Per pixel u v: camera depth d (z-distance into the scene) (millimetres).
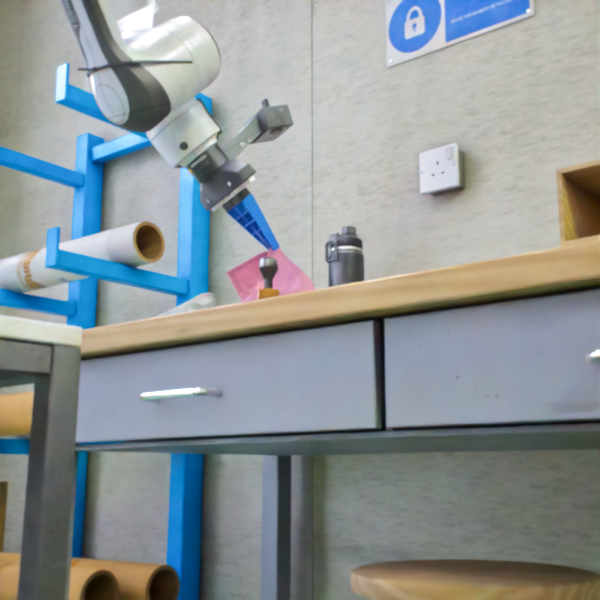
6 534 2422
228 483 1934
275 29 2085
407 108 1796
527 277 845
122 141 2308
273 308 1050
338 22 1959
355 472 1725
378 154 1823
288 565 1731
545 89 1603
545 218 1558
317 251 1885
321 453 1601
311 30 2009
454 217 1679
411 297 926
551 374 841
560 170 1288
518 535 1491
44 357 654
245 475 1907
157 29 1079
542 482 1480
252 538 1864
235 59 2158
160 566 1746
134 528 2102
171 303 2157
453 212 1682
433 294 910
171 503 1941
